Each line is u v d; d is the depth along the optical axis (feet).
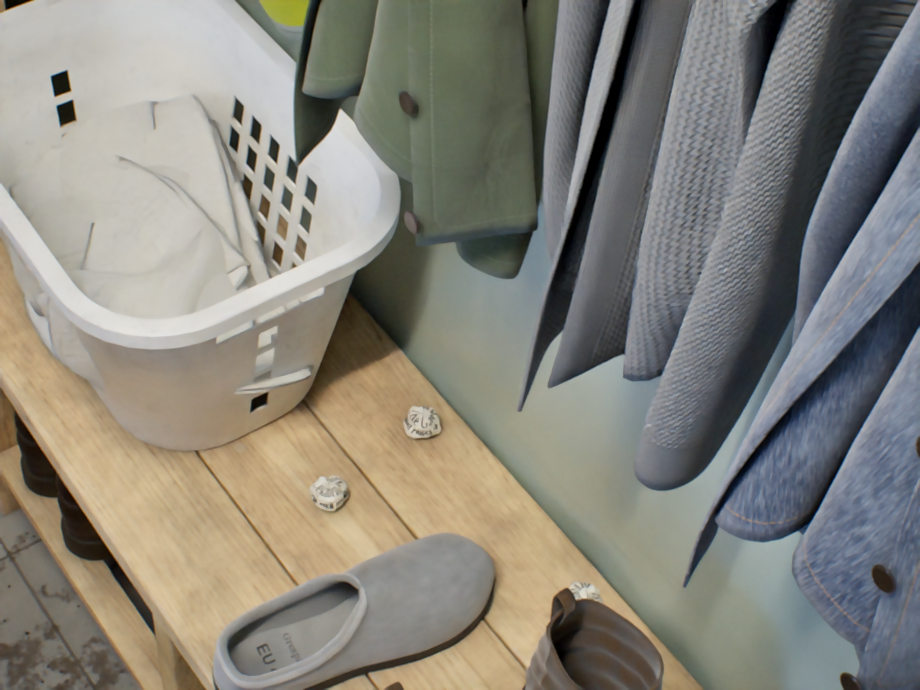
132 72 5.564
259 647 4.621
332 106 4.114
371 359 5.429
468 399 5.295
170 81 5.588
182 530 4.920
